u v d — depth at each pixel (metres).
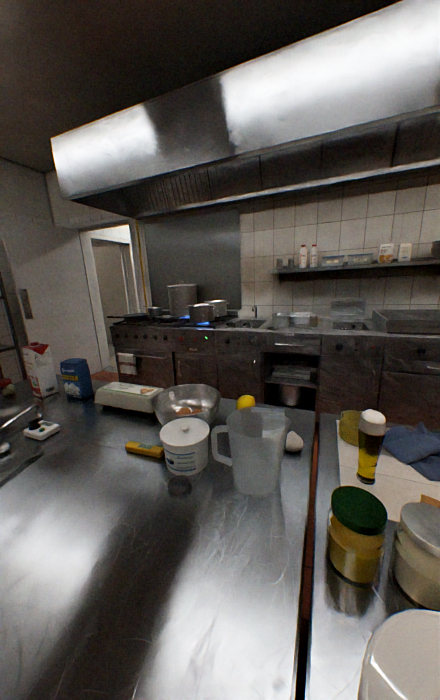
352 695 0.261
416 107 1.198
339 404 1.940
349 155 1.994
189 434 0.576
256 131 1.475
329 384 1.931
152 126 1.701
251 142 1.499
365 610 0.326
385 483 0.518
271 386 2.509
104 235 4.431
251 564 0.385
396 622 0.274
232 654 0.294
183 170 1.721
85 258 3.653
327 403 1.974
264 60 1.377
